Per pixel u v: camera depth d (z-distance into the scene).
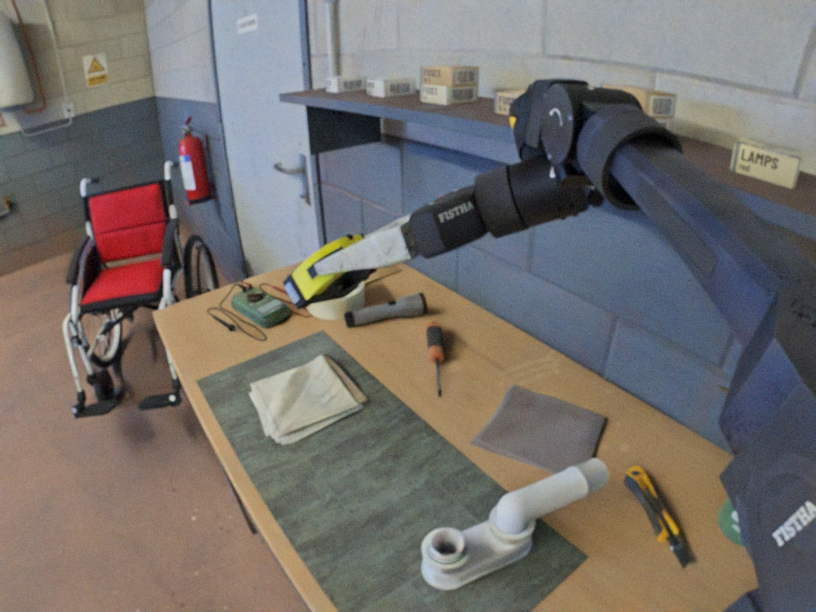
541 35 0.688
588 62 0.647
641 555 0.507
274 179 1.822
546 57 0.702
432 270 1.158
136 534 1.418
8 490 1.509
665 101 0.476
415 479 0.640
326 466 0.662
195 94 2.469
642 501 0.568
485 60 0.801
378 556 0.535
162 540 1.411
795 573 0.109
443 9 0.830
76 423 1.883
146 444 1.807
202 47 2.132
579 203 0.359
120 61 3.345
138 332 2.556
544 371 0.838
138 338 2.502
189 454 1.776
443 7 0.828
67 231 3.637
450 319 0.995
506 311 0.989
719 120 0.515
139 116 3.671
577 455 0.656
